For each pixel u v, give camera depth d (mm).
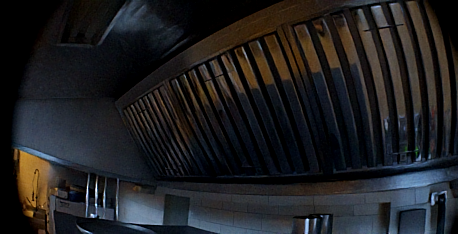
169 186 1106
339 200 677
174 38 598
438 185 446
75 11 277
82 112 886
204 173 931
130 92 918
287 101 595
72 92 767
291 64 511
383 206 732
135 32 495
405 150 449
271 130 645
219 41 569
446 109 330
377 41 385
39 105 658
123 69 727
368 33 372
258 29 498
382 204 738
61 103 776
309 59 481
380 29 350
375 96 440
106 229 717
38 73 453
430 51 299
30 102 608
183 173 1025
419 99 370
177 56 670
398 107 414
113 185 2000
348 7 362
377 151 520
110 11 338
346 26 391
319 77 492
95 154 933
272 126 636
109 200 1797
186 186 1016
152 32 525
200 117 766
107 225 797
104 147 985
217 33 558
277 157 686
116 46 535
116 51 567
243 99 638
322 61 487
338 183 594
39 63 403
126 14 396
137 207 1521
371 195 608
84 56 512
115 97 1051
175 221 1344
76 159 832
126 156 1096
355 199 641
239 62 580
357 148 529
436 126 366
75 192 1750
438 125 376
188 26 544
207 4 450
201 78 702
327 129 554
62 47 401
